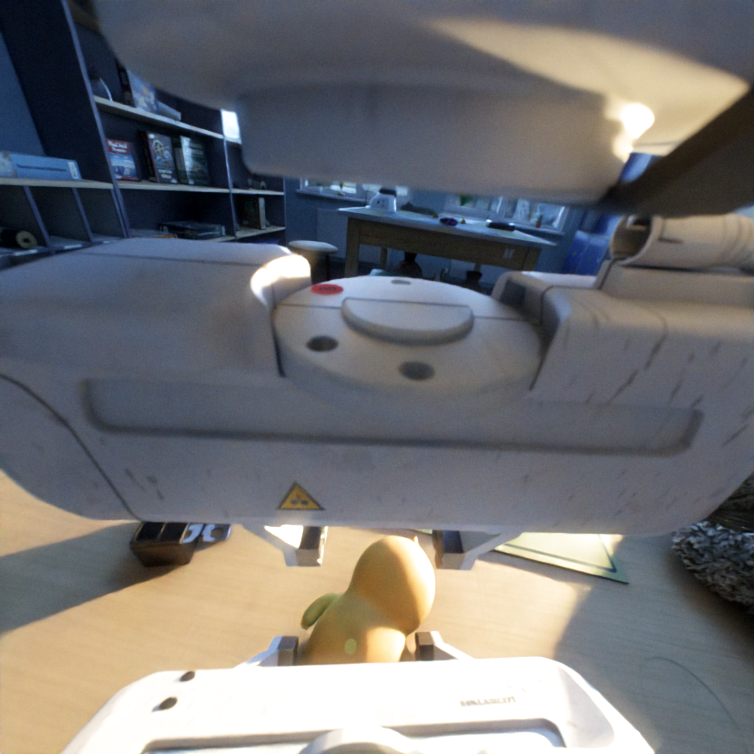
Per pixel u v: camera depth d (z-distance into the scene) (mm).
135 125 2043
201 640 199
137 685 125
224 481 80
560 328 57
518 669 138
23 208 1301
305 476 79
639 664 220
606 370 61
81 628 196
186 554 229
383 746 86
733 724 199
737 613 260
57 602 205
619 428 74
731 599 257
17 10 1333
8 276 53
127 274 57
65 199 1456
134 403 68
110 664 184
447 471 79
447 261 4148
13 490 266
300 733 105
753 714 205
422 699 120
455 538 126
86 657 185
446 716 112
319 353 55
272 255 76
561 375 62
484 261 1764
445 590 245
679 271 65
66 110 1499
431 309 70
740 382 63
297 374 55
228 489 82
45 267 57
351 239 1795
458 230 1648
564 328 57
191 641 198
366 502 86
